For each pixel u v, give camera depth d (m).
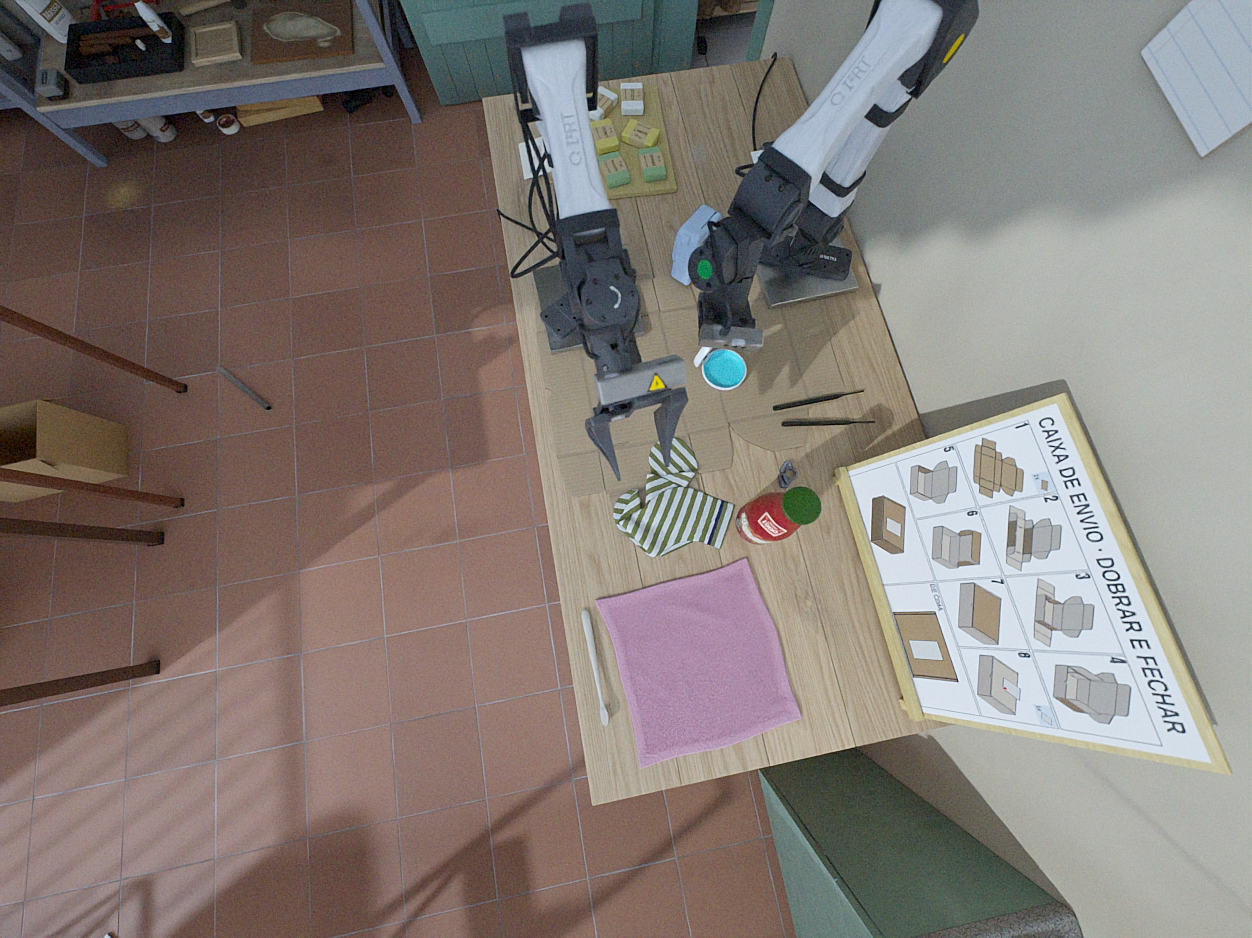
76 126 1.790
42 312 1.786
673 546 0.762
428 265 1.854
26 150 1.959
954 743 0.909
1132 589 0.483
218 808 1.411
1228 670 0.461
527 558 1.594
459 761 1.448
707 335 0.600
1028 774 0.739
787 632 0.735
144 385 1.723
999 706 0.599
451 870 1.381
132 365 1.531
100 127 1.991
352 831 1.401
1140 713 0.485
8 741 1.446
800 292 0.856
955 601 0.637
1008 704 0.590
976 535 0.609
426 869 1.381
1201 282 0.427
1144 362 0.482
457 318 1.802
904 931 0.724
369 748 1.453
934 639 0.666
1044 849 0.735
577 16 0.418
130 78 1.742
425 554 1.593
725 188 0.930
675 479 0.781
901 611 0.707
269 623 1.535
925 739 1.005
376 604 1.553
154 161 1.955
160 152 1.966
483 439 1.690
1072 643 0.530
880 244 0.850
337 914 1.352
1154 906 0.579
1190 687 0.453
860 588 0.752
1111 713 0.504
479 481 1.654
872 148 0.619
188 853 1.383
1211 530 0.454
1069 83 0.502
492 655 1.521
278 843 1.392
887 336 0.858
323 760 1.444
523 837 1.403
